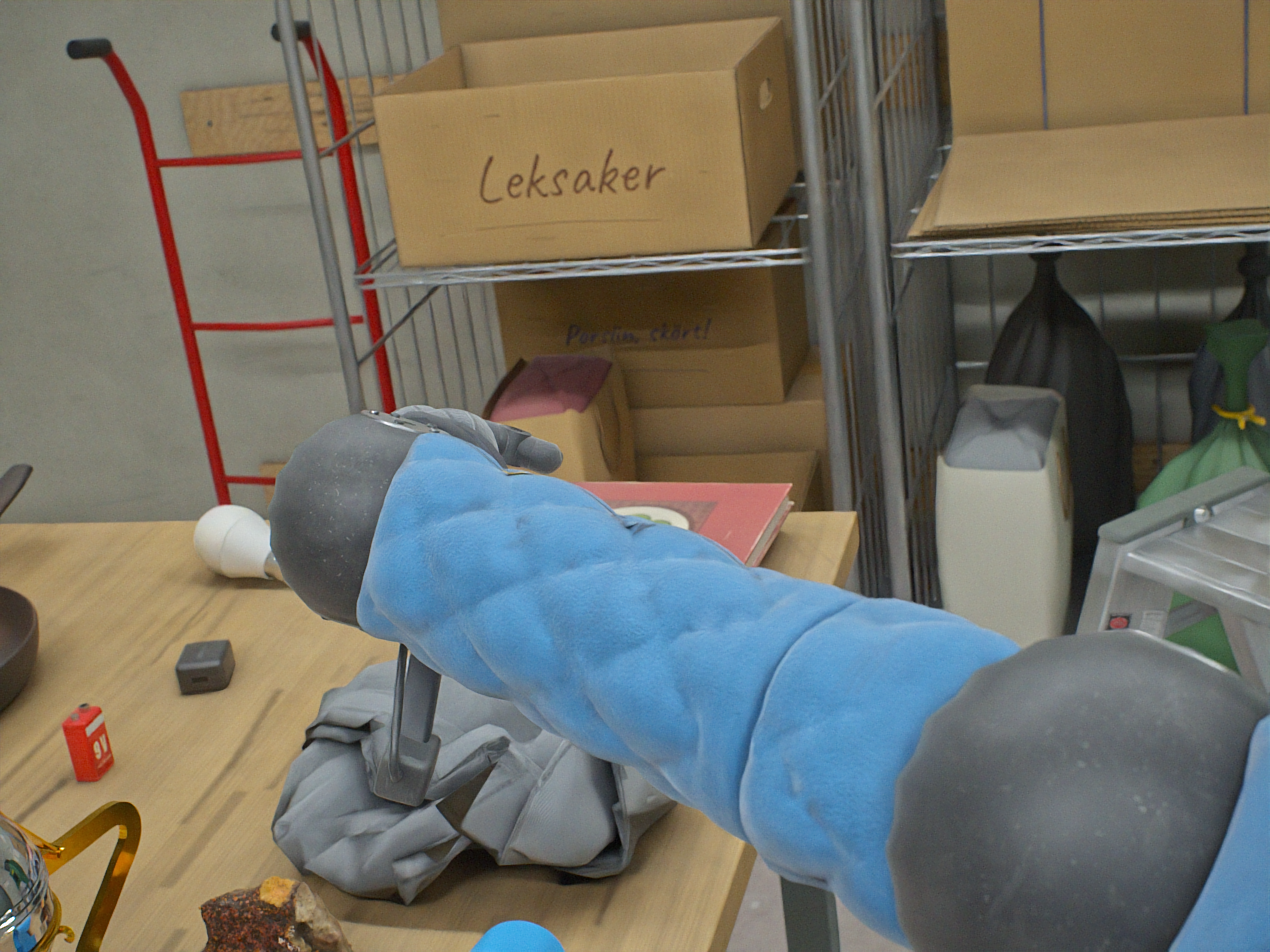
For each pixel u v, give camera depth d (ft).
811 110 7.904
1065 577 9.169
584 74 9.454
